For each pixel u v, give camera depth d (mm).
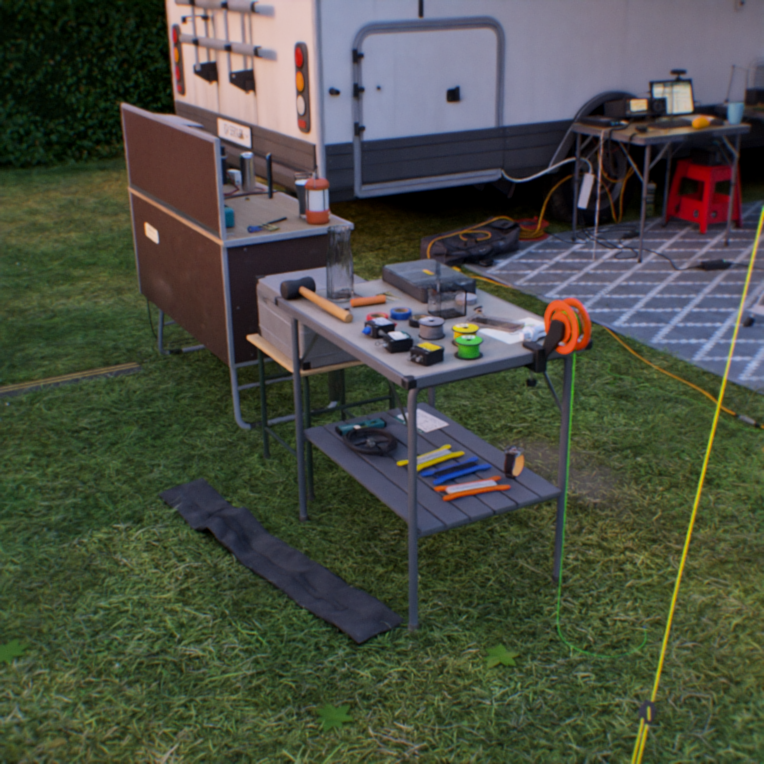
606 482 3575
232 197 4272
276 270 3773
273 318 3466
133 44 8909
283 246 3756
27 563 3143
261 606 2919
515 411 4138
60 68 8677
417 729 2459
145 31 8842
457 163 6114
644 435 3899
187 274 4043
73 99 8776
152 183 4218
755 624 2818
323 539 3235
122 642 2787
